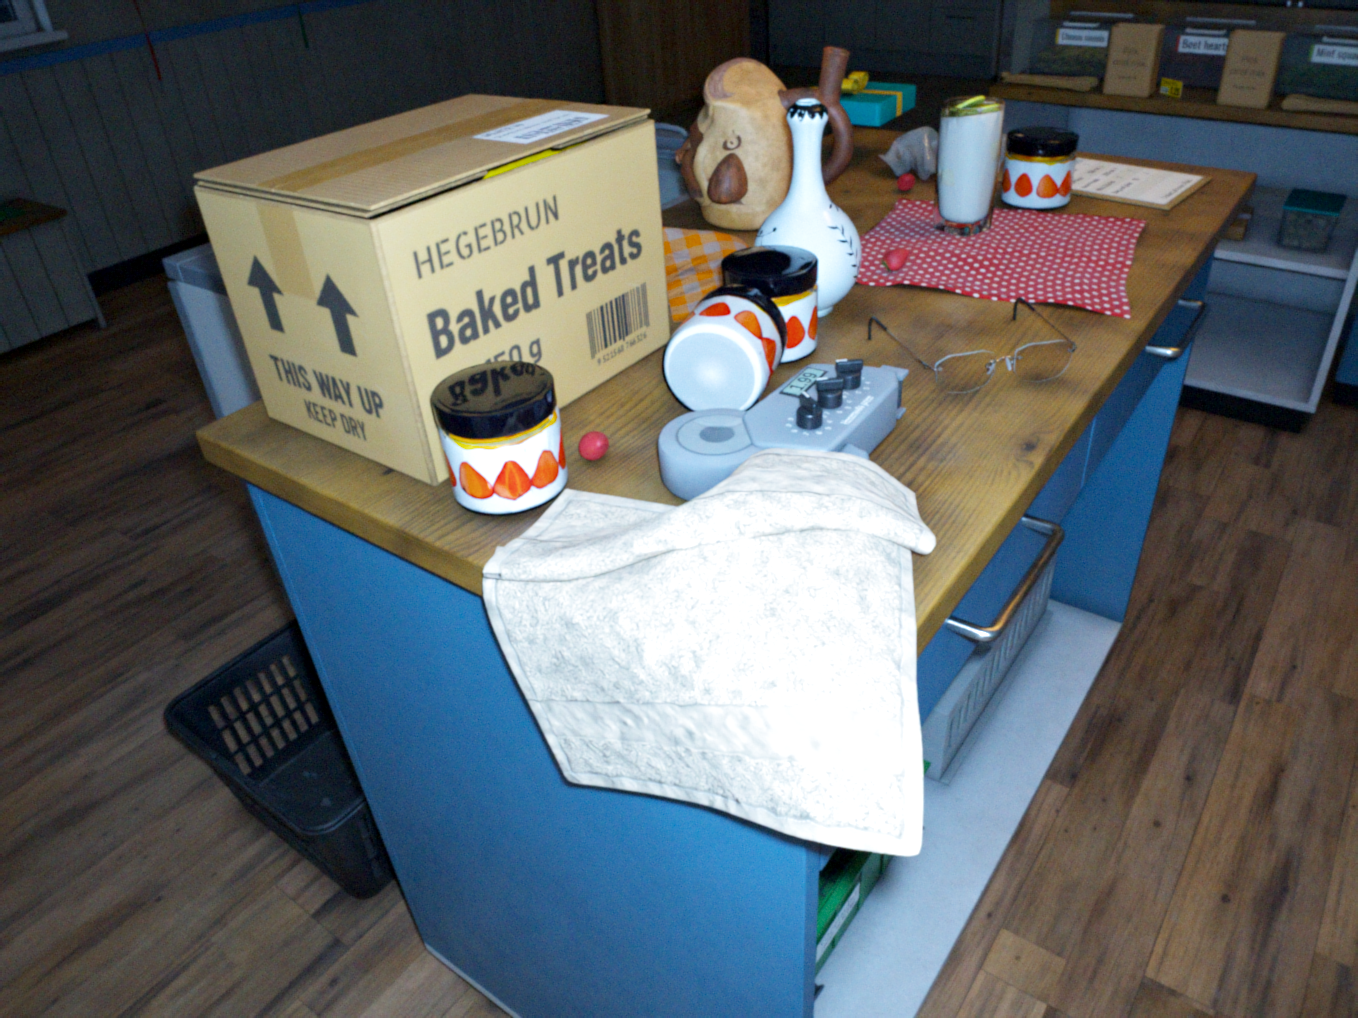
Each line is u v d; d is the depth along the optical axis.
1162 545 2.062
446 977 1.344
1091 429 0.971
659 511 0.676
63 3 3.419
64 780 1.687
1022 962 1.310
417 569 0.746
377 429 0.737
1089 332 0.887
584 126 0.762
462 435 0.649
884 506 0.591
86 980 1.360
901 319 0.934
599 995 0.978
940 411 0.779
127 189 3.807
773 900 0.671
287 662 1.921
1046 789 1.552
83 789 1.667
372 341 0.680
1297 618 1.844
